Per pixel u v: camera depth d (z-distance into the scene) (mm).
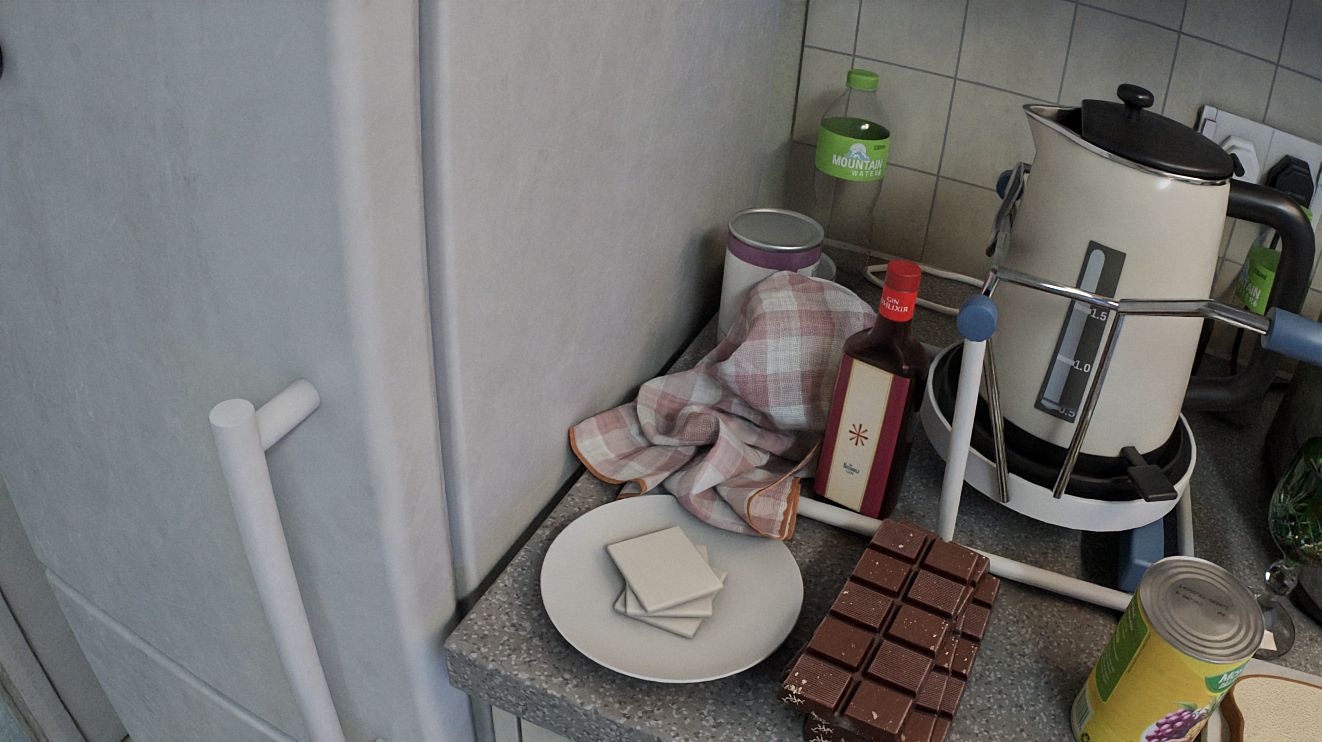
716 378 646
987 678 492
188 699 757
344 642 545
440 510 500
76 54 397
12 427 656
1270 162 711
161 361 485
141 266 451
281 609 440
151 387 504
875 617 470
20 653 985
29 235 497
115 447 567
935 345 800
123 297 474
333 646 555
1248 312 402
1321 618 511
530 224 509
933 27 803
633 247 659
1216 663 372
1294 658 495
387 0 340
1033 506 542
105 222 449
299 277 398
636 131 607
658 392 681
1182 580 420
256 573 426
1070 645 513
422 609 508
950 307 862
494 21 415
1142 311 448
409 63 367
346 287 389
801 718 467
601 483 619
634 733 460
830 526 597
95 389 542
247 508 402
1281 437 643
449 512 536
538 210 513
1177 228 466
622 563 528
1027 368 542
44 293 520
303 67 340
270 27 337
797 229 722
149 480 564
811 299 636
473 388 500
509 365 533
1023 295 539
